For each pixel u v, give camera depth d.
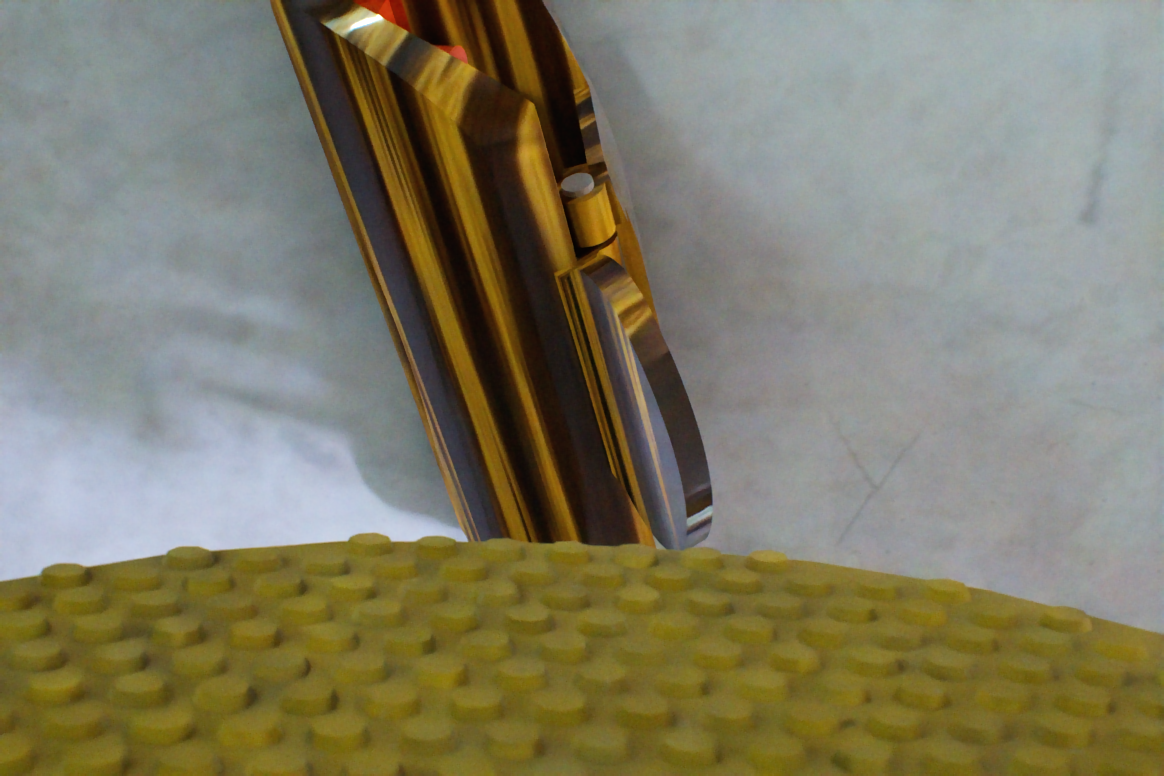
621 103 0.232
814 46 0.230
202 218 0.236
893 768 0.089
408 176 0.207
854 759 0.089
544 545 0.121
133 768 0.086
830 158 0.240
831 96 0.234
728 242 0.246
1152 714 0.097
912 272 0.252
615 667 0.099
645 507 0.222
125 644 0.099
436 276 0.216
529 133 0.199
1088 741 0.093
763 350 0.257
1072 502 0.281
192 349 0.248
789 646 0.103
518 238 0.206
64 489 0.260
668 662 0.102
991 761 0.091
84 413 0.252
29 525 0.263
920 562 0.285
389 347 0.251
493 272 0.211
